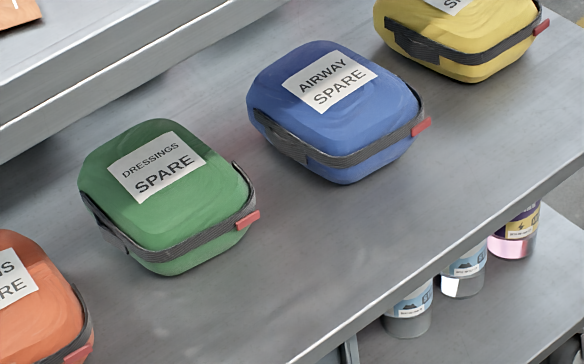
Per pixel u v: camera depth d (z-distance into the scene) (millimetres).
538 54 1087
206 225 899
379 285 903
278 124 980
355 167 953
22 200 1023
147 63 588
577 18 1903
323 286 909
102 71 572
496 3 1034
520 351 1193
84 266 955
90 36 554
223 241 917
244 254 944
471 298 1252
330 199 979
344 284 908
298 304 899
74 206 1009
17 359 816
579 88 1045
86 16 608
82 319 846
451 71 1046
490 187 967
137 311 913
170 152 935
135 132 965
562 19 1122
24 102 549
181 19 586
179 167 920
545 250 1289
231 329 888
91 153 960
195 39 601
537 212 1234
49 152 1067
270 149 1033
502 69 1077
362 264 921
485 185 969
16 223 1002
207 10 595
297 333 878
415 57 1060
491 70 1042
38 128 564
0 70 582
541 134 1006
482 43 1016
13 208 1017
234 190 908
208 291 920
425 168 992
